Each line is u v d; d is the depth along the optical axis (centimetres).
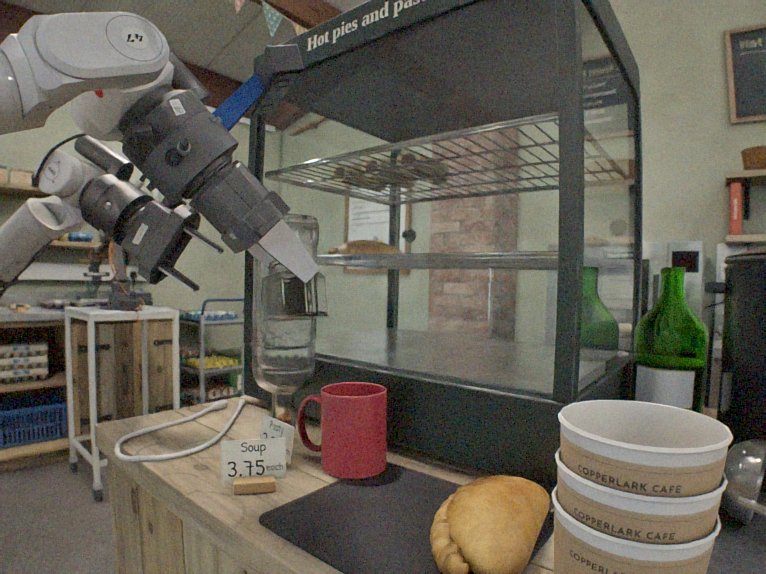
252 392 79.3
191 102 38.8
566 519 24.5
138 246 61.4
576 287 44.4
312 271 43.8
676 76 222.4
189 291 364.5
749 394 46.3
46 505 192.4
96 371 255.2
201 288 373.0
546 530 39.7
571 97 44.4
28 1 247.2
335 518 41.8
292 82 43.3
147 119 36.5
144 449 56.2
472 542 33.1
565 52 44.6
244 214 40.3
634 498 21.0
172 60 41.4
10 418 229.4
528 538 34.2
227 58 352.0
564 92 44.9
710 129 213.1
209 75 361.6
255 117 79.1
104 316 206.2
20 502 191.5
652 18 228.4
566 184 44.9
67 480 220.7
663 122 227.8
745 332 47.6
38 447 234.3
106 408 259.8
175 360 235.2
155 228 61.6
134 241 61.4
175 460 53.5
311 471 52.8
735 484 35.7
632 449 21.2
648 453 20.9
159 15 290.4
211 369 306.9
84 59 31.4
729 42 203.2
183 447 58.0
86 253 300.4
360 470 50.7
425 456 58.5
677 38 220.9
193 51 334.8
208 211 42.0
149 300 310.2
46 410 267.8
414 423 57.0
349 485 49.1
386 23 60.0
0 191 250.6
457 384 53.3
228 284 393.4
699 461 20.5
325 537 38.4
